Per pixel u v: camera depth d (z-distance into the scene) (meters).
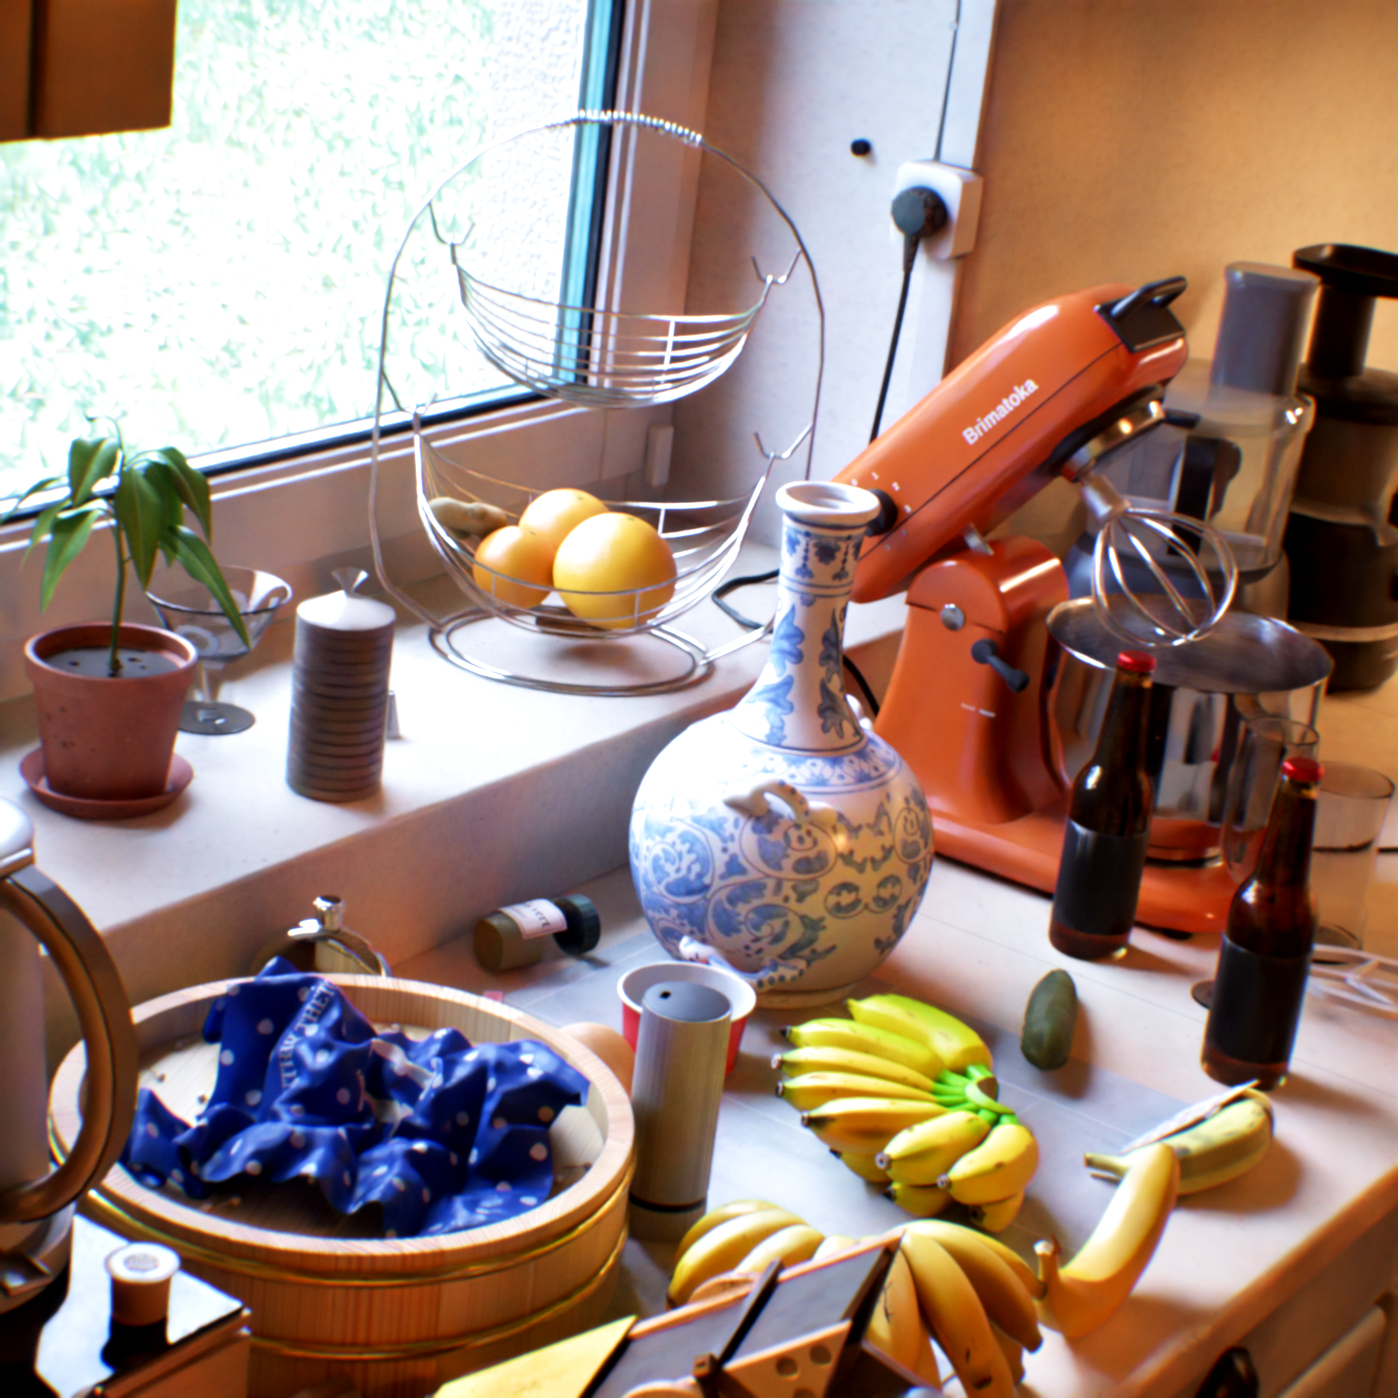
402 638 2.399
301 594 2.414
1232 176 2.882
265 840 2.006
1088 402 2.269
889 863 2.062
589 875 2.285
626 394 2.352
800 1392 0.820
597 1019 2.072
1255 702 2.249
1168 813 2.285
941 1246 1.659
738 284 2.688
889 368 2.551
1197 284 2.891
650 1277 1.769
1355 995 2.244
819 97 2.594
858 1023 1.976
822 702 2.074
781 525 2.721
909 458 2.363
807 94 2.600
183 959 1.926
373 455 2.360
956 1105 1.919
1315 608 2.833
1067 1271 1.736
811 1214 1.857
